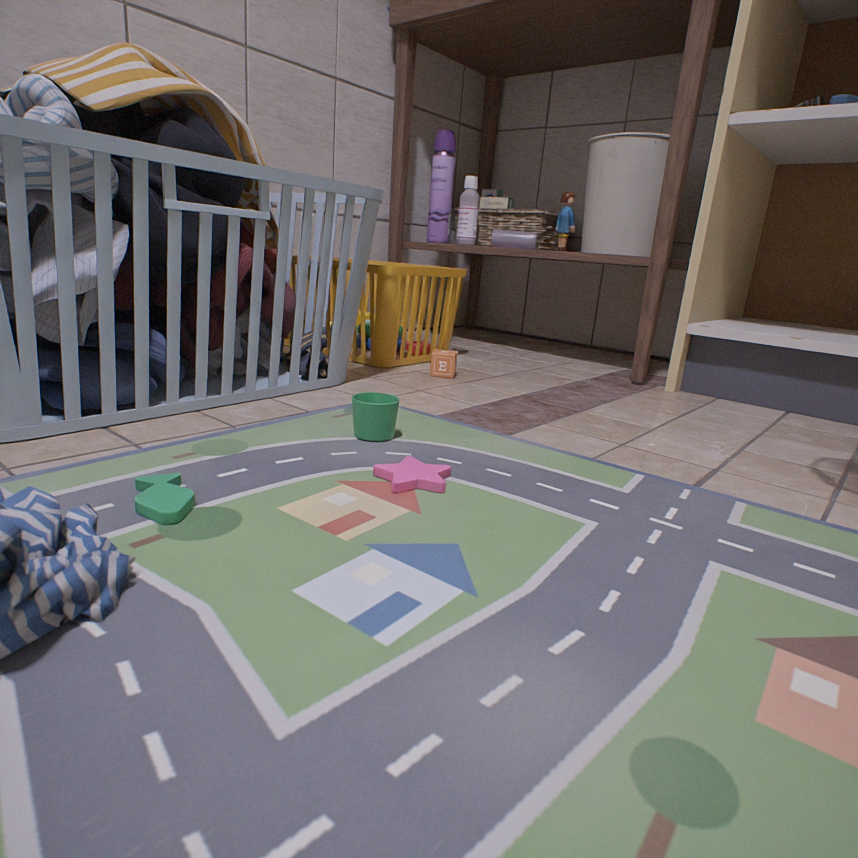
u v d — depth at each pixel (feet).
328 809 0.677
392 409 1.955
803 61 3.574
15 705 0.787
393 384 2.917
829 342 2.753
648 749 0.798
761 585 1.248
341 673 0.894
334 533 1.327
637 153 3.378
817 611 1.166
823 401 2.889
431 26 3.861
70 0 2.656
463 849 0.643
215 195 2.278
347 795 0.696
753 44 2.870
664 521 1.530
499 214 4.321
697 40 2.868
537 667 0.941
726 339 3.121
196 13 3.074
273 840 0.637
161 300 2.312
